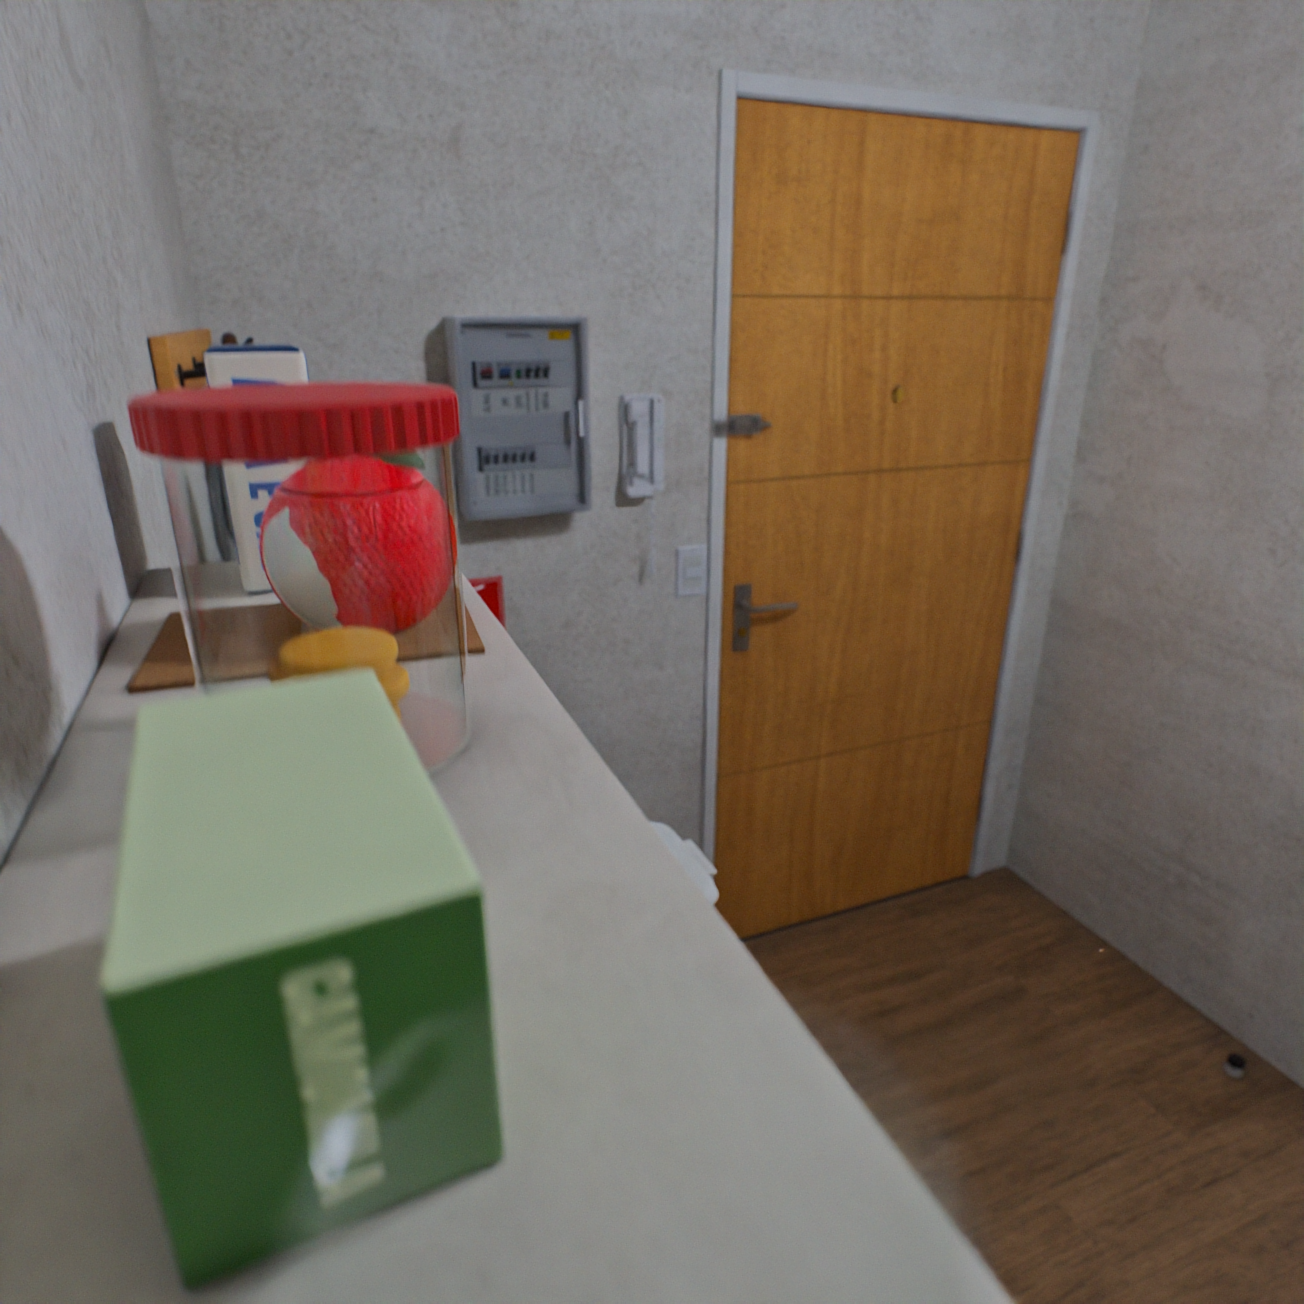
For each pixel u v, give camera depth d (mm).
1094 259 2202
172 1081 154
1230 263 1937
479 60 1552
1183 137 1997
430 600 504
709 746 2224
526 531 1868
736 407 1960
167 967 148
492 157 1611
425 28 1506
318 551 461
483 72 1561
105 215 713
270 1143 167
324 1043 165
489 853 309
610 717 2099
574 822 328
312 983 160
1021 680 2599
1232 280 1938
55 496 444
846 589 2243
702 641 2128
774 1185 191
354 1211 181
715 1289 171
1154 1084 2041
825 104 1810
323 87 1479
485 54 1553
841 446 2098
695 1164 196
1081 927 2566
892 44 1826
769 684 2248
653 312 1819
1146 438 2184
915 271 2020
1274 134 1820
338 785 205
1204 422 2040
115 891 167
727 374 1914
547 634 1965
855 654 2324
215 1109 159
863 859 2591
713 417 1935
